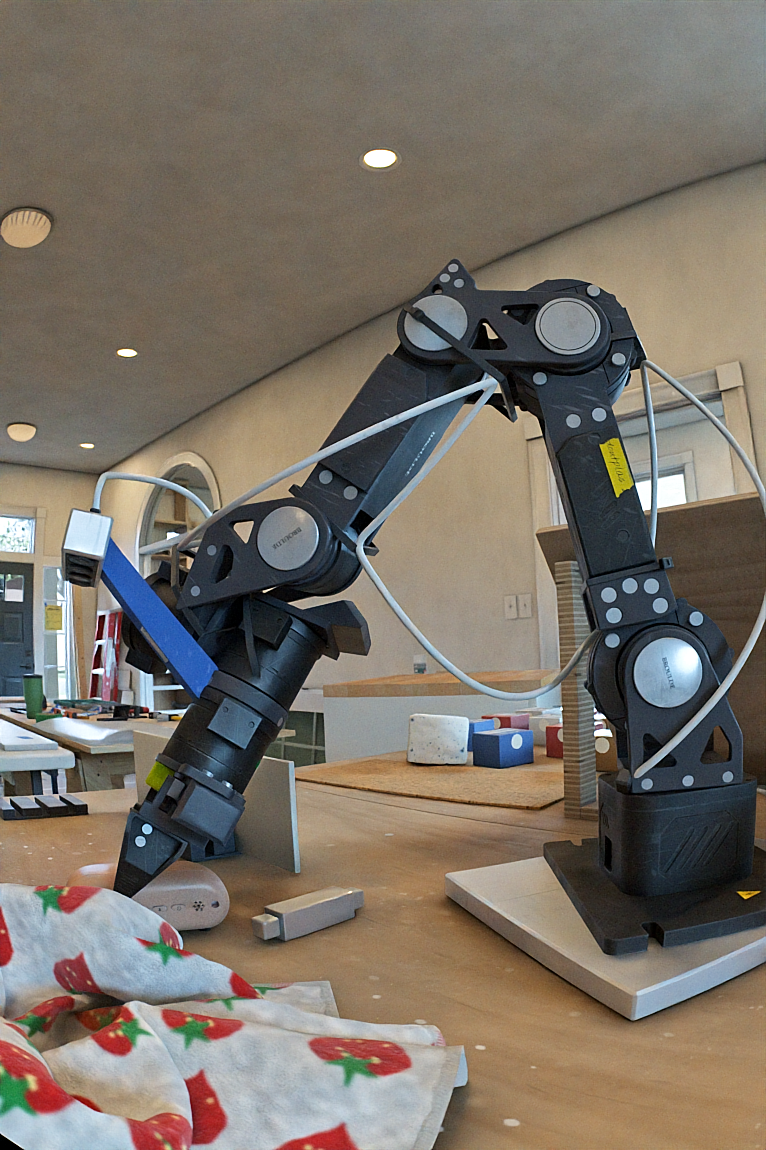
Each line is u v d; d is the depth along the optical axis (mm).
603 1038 223
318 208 3080
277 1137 149
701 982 244
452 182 2910
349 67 2102
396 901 418
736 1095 156
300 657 415
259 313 4153
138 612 387
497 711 1926
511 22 1844
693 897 313
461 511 3726
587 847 432
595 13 1746
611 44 1910
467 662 3634
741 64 1872
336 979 301
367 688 2045
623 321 378
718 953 255
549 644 3269
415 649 3903
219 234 3225
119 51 1786
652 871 327
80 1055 160
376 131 2519
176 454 6125
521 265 3513
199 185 2784
